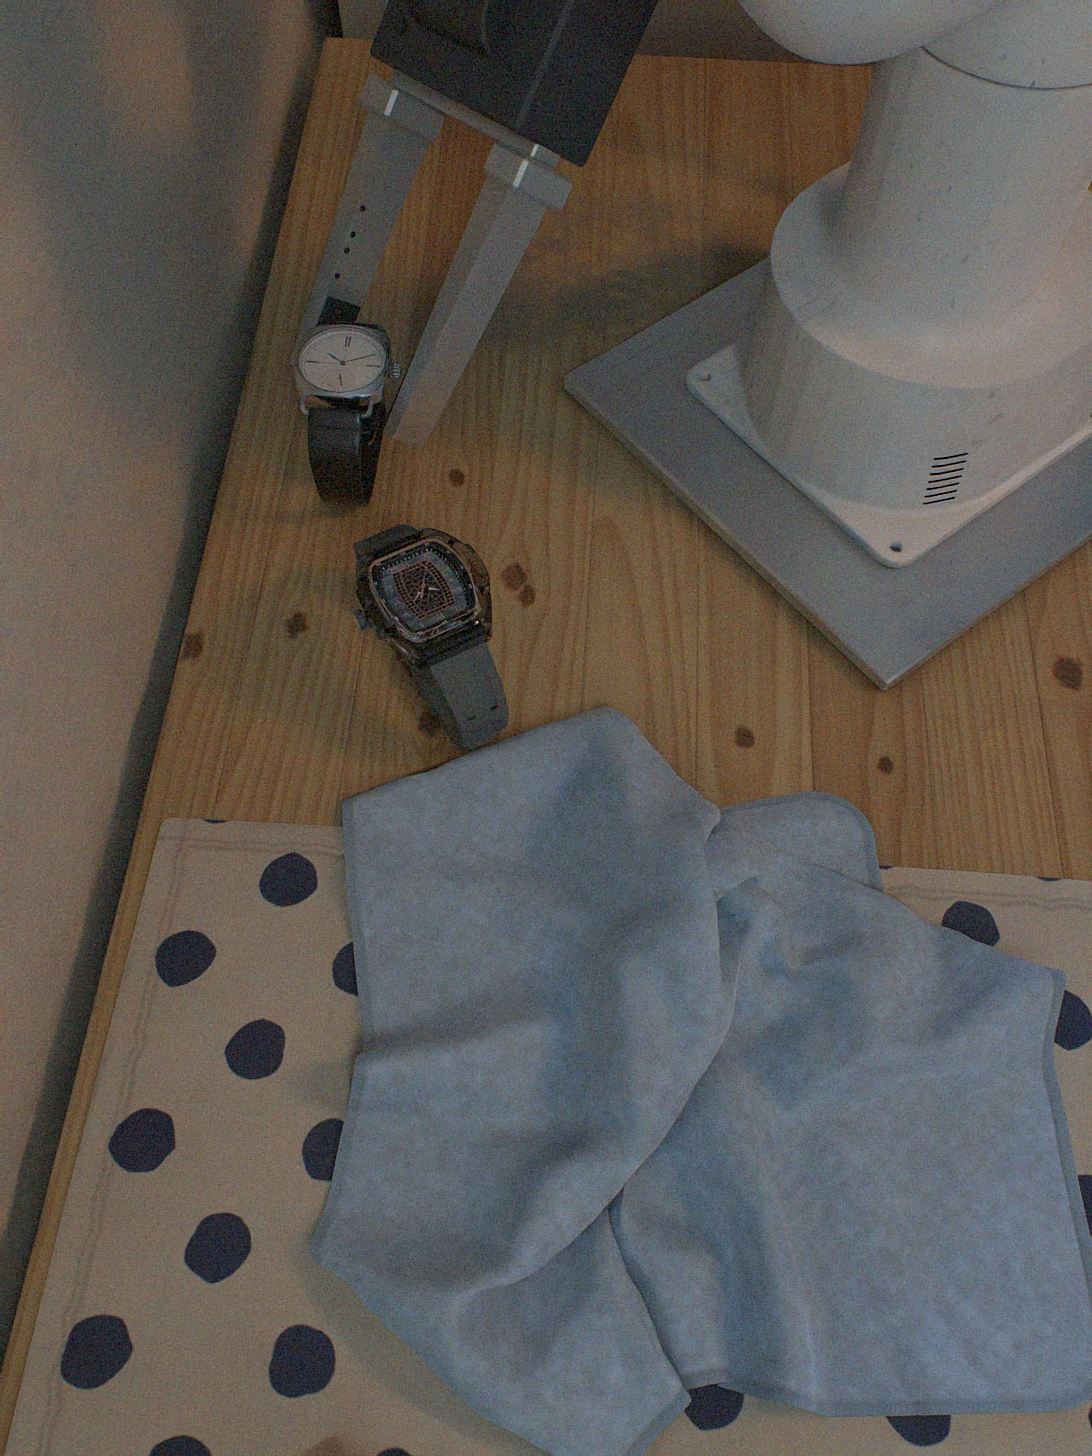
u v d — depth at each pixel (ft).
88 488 1.443
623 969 1.359
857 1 0.995
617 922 1.415
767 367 1.689
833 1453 1.232
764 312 1.665
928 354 1.548
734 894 1.423
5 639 1.259
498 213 1.547
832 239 1.604
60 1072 1.472
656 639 1.675
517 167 1.513
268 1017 1.423
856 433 1.624
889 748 1.602
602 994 1.372
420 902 1.476
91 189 1.405
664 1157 1.341
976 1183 1.347
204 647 1.658
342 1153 1.347
